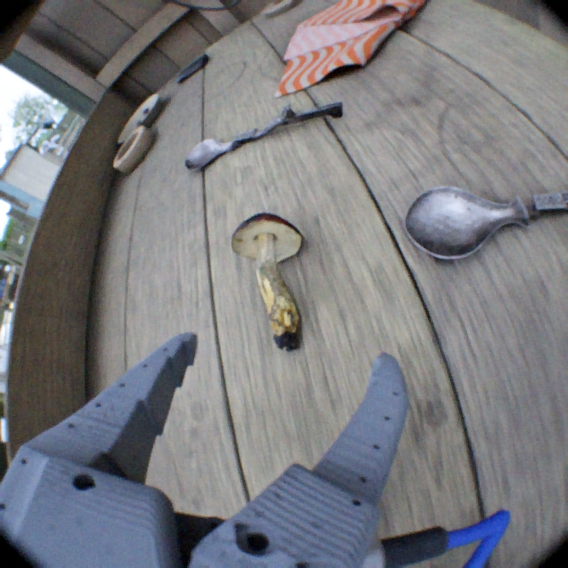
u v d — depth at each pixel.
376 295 0.128
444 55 0.145
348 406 0.119
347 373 0.124
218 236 0.199
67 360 0.244
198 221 0.219
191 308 0.191
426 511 0.083
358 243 0.141
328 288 0.142
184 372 0.092
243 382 0.151
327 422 0.121
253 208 0.189
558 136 0.091
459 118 0.128
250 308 0.164
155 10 0.350
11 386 0.171
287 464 0.123
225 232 0.197
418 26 0.168
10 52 0.227
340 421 0.118
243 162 0.214
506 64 0.116
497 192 0.108
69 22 0.284
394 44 0.175
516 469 0.070
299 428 0.126
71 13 0.268
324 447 0.117
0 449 0.148
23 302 0.217
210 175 0.233
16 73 0.299
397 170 0.141
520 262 0.096
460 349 0.101
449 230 0.117
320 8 0.272
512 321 0.092
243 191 0.201
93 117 0.396
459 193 0.115
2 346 3.886
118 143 0.443
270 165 0.195
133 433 0.057
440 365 0.104
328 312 0.138
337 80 0.192
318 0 0.291
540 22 0.327
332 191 0.159
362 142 0.159
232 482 0.134
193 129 0.292
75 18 0.284
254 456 0.133
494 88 0.120
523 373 0.083
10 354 0.184
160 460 0.166
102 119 0.418
